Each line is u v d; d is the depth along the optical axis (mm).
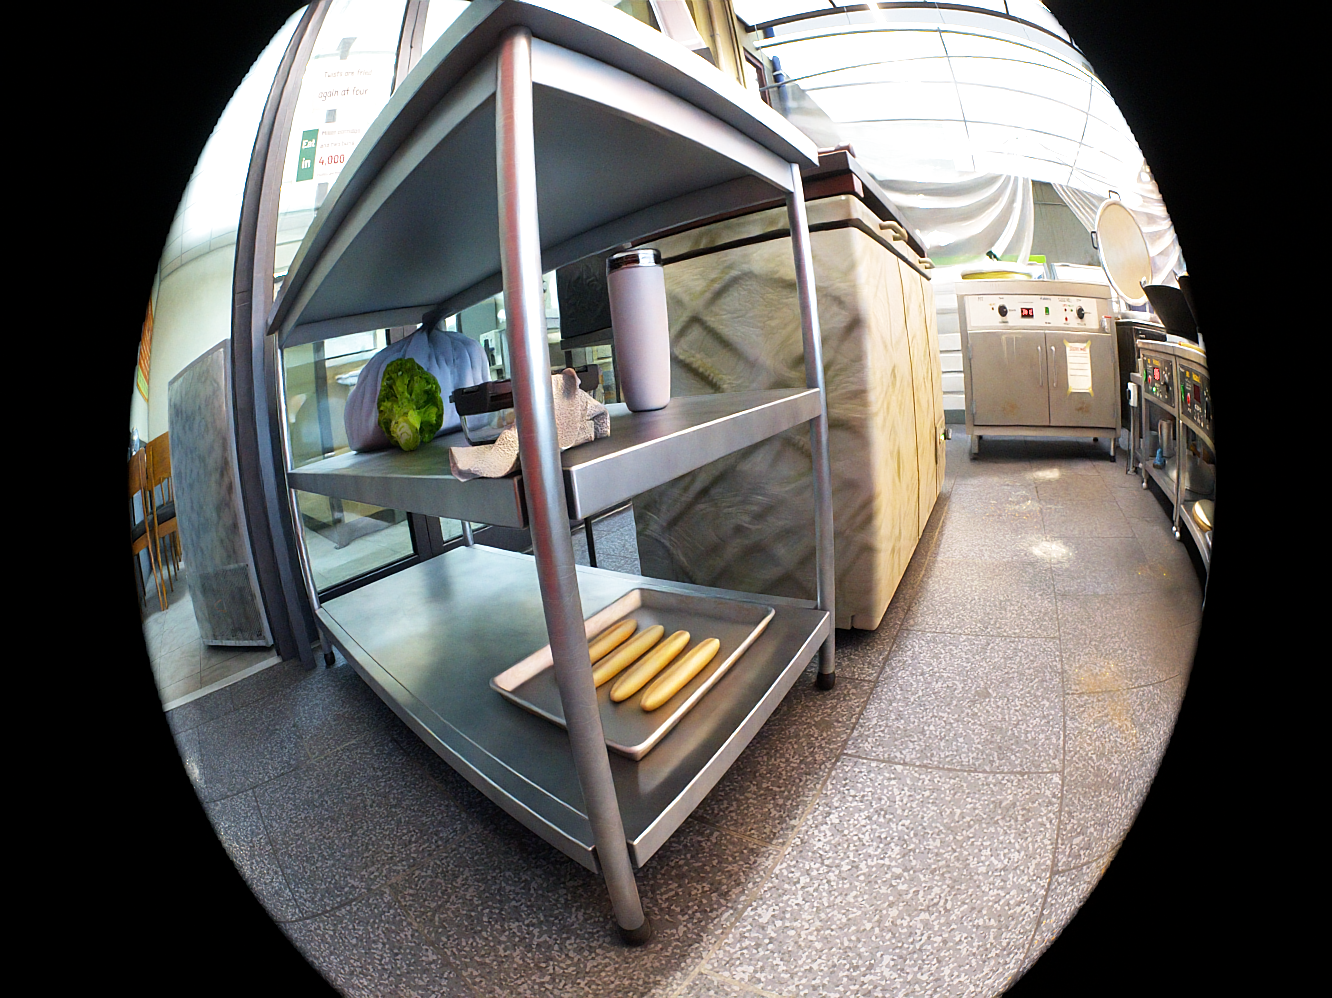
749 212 987
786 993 358
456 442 807
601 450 453
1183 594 618
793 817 624
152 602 1418
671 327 1131
